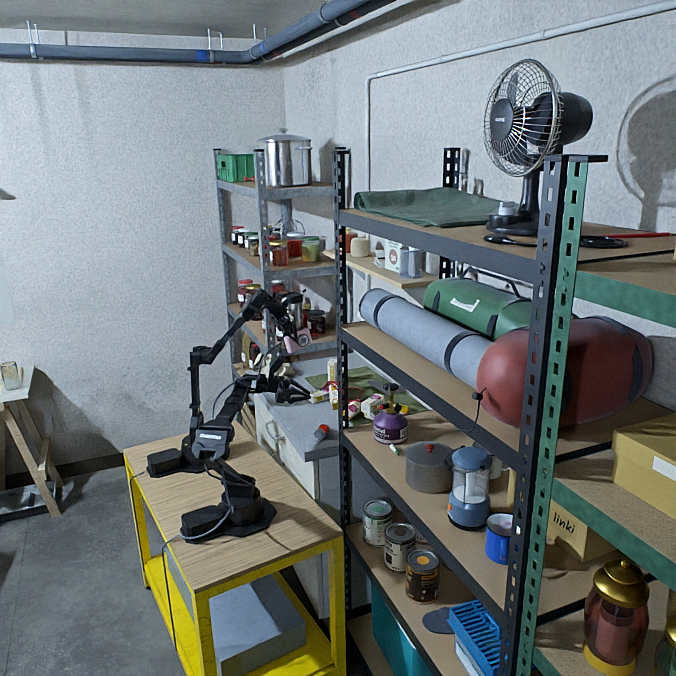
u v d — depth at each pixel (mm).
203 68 3052
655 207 1203
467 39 1693
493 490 1570
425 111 1952
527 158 1183
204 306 3424
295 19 2631
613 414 1188
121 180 3059
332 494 2016
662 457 857
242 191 2690
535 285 944
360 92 2379
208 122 3139
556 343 918
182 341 3435
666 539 818
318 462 1958
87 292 3156
